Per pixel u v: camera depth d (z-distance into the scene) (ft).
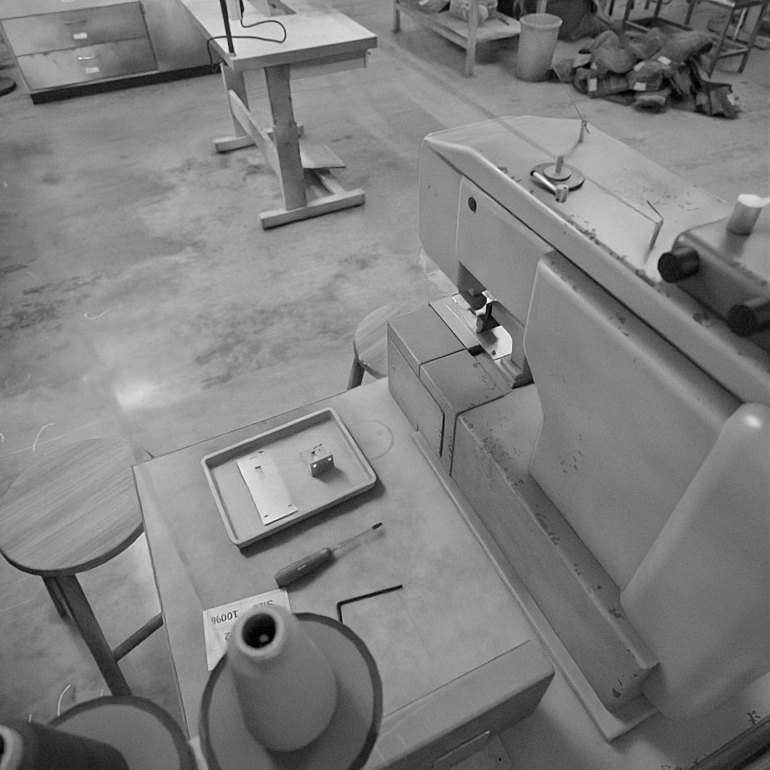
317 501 2.631
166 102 12.306
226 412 6.337
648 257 1.447
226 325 7.331
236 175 10.041
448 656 2.177
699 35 11.203
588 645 1.949
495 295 2.064
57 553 3.424
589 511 1.823
